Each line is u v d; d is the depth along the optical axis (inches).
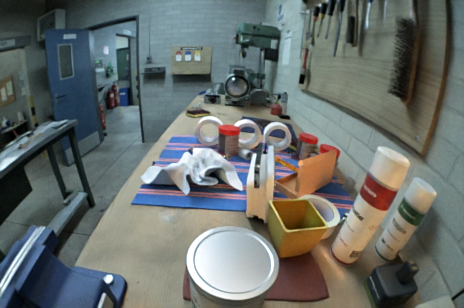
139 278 13.34
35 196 78.74
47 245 9.16
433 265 10.51
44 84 91.02
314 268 14.38
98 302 9.14
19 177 36.89
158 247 15.60
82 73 87.62
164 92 105.61
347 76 22.22
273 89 70.54
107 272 12.85
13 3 30.55
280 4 47.72
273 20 60.62
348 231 13.28
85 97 97.91
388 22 10.29
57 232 53.28
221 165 24.18
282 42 53.48
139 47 87.21
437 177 10.53
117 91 171.34
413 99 11.37
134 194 20.79
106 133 138.54
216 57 91.80
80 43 74.98
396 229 13.05
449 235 9.09
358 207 12.13
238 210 19.29
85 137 109.13
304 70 34.97
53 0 53.66
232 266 9.32
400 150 15.29
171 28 80.69
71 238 60.91
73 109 91.81
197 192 21.17
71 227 64.89
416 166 13.16
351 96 22.32
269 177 14.86
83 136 107.08
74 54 75.11
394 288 10.42
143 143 125.21
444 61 5.90
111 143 127.05
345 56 21.33
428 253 11.35
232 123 42.37
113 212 18.46
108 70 141.22
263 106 62.27
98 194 80.93
